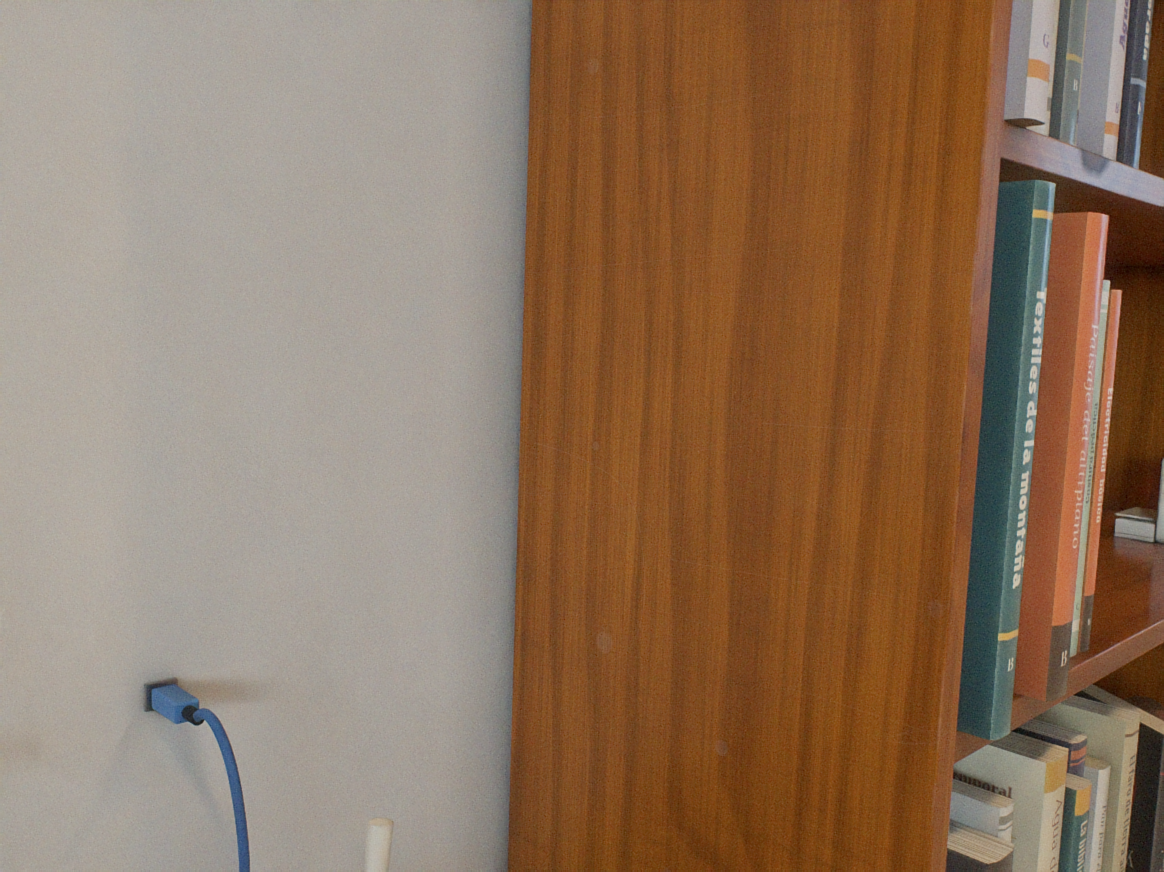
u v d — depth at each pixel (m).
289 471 0.590
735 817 0.575
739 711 0.569
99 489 0.518
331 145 0.588
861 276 0.503
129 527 0.531
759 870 0.565
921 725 0.493
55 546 0.507
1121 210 0.681
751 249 0.547
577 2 0.627
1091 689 0.973
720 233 0.561
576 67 0.630
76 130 0.494
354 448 0.619
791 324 0.532
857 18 0.497
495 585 0.708
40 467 0.498
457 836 0.707
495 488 0.699
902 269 0.488
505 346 0.692
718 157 0.559
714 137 0.560
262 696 0.593
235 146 0.549
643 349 0.604
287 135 0.569
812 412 0.526
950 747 0.496
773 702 0.553
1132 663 1.217
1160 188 0.653
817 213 0.518
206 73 0.534
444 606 0.679
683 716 0.598
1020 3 0.487
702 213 0.569
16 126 0.476
